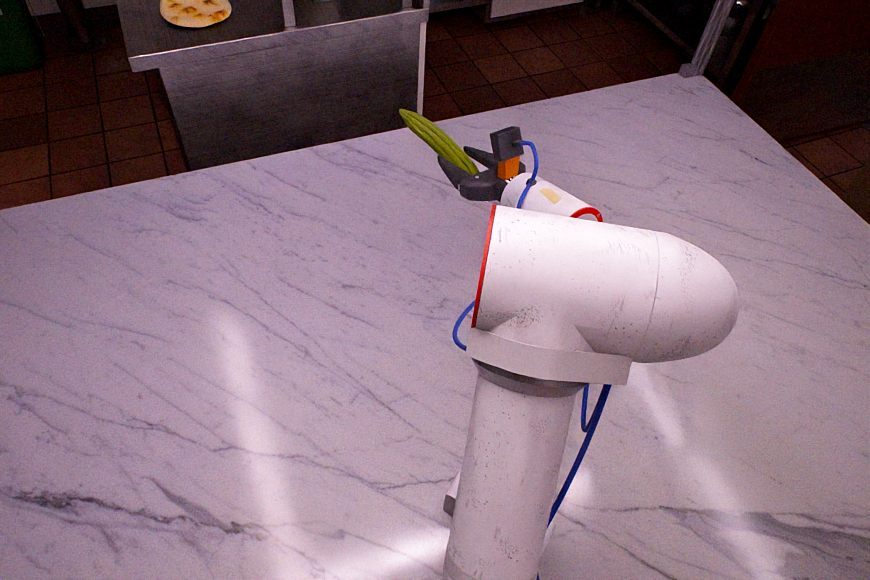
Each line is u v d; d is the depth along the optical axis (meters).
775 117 2.515
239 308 1.146
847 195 2.376
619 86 1.641
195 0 1.455
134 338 1.097
